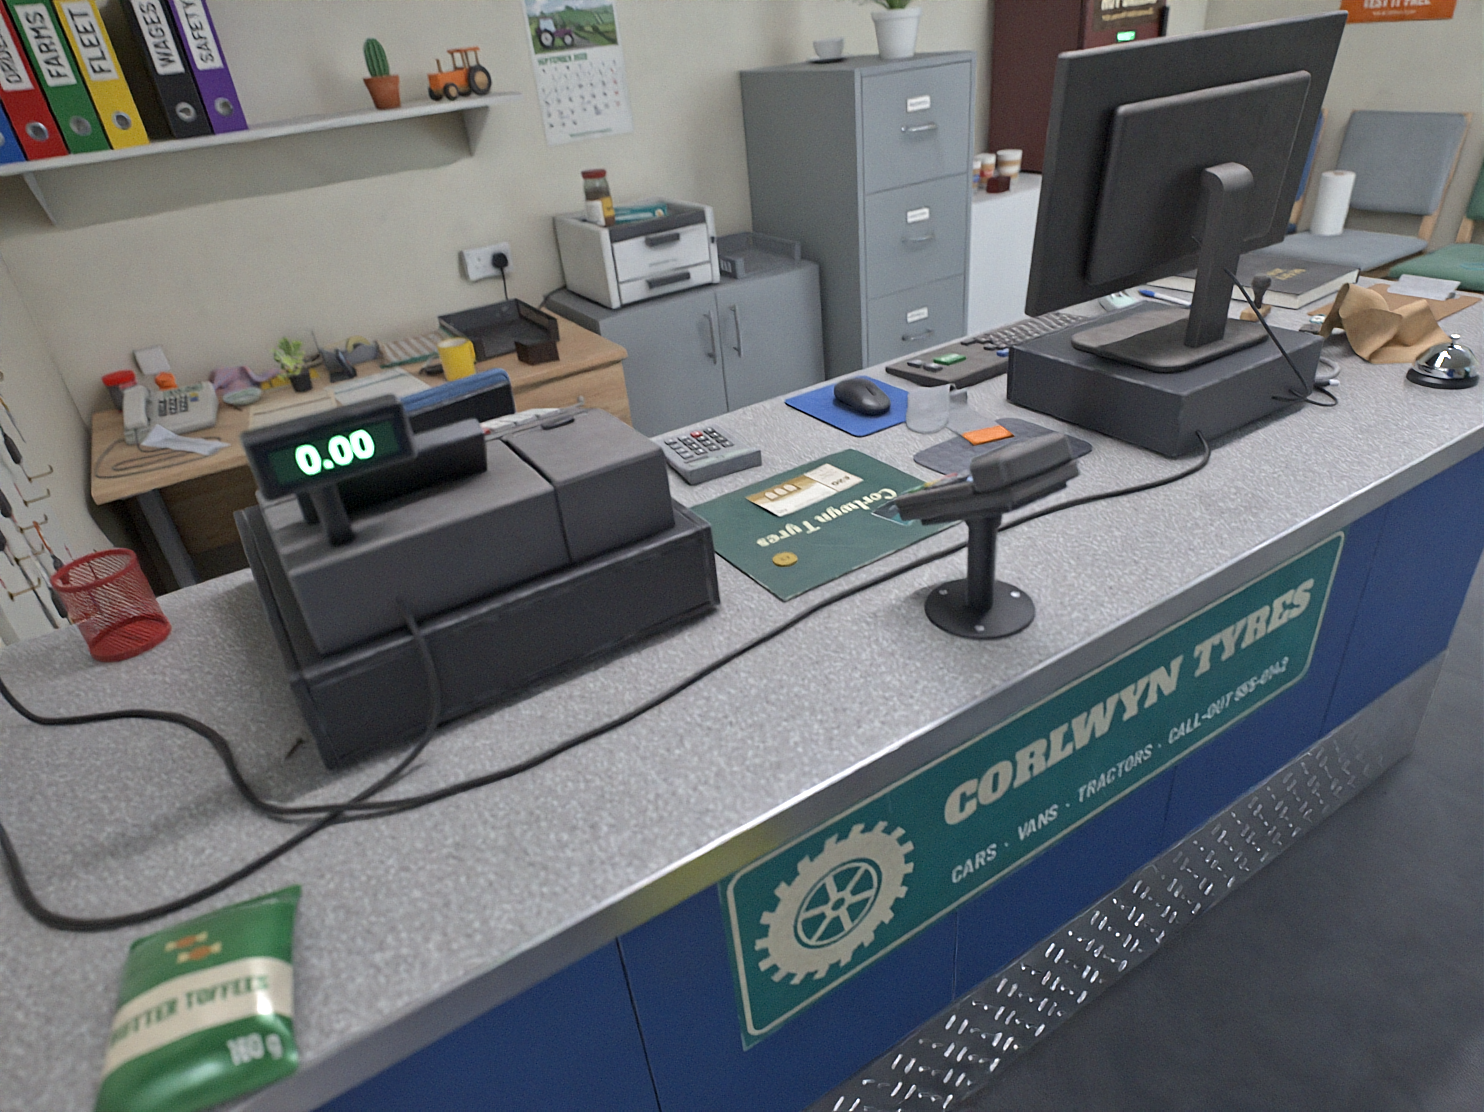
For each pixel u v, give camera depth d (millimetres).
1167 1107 1413
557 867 705
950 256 3073
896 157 2804
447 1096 835
